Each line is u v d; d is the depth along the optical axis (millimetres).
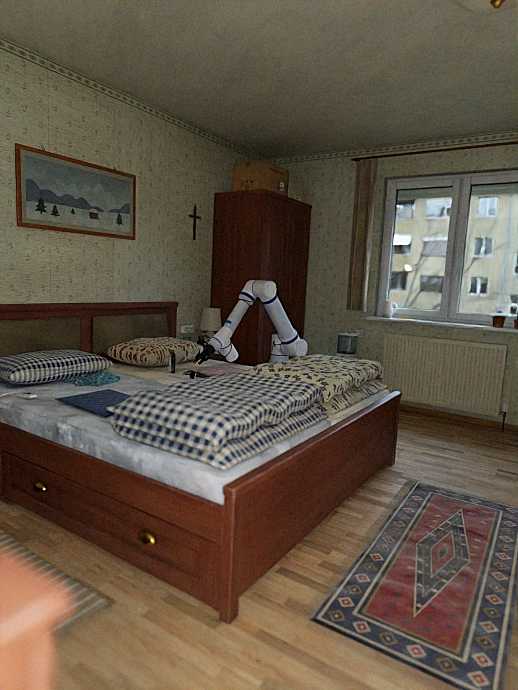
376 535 2272
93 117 3324
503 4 1868
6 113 2827
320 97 3423
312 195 4954
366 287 4596
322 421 2338
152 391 1971
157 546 1807
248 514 1682
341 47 2687
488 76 2959
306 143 4568
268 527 1819
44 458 2176
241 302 3698
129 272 3757
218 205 4493
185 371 3352
